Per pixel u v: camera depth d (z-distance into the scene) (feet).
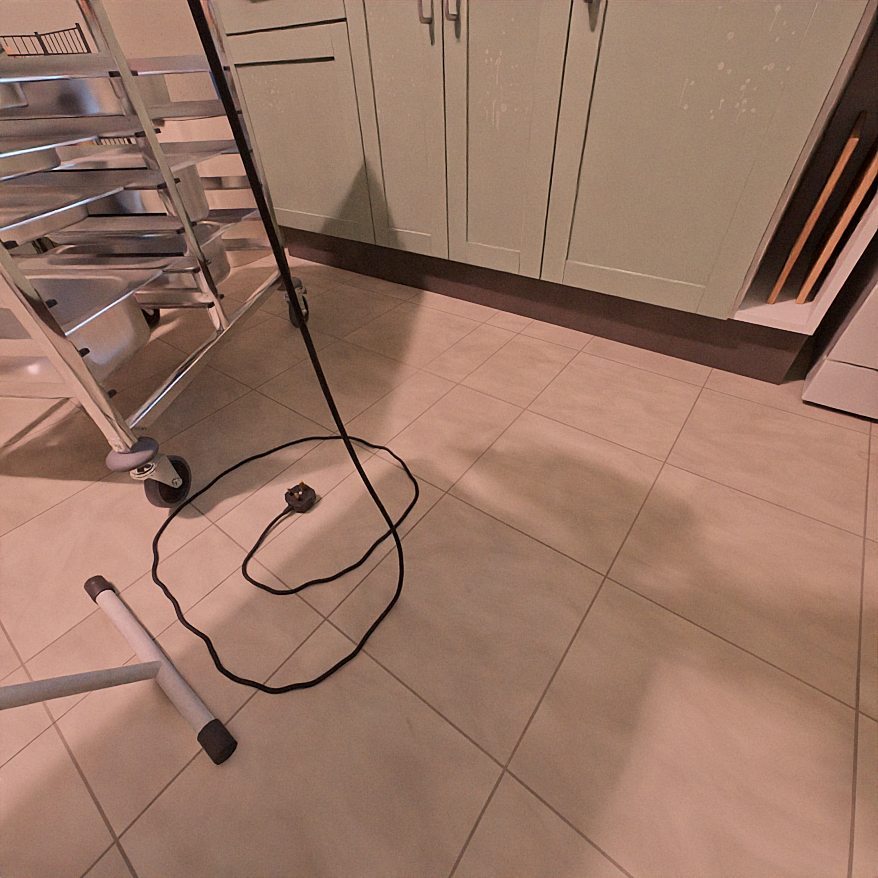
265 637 2.062
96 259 2.833
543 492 2.643
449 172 3.749
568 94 2.915
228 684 1.912
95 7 2.012
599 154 3.021
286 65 4.183
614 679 1.844
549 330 4.126
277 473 2.887
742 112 2.489
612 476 2.708
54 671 1.997
